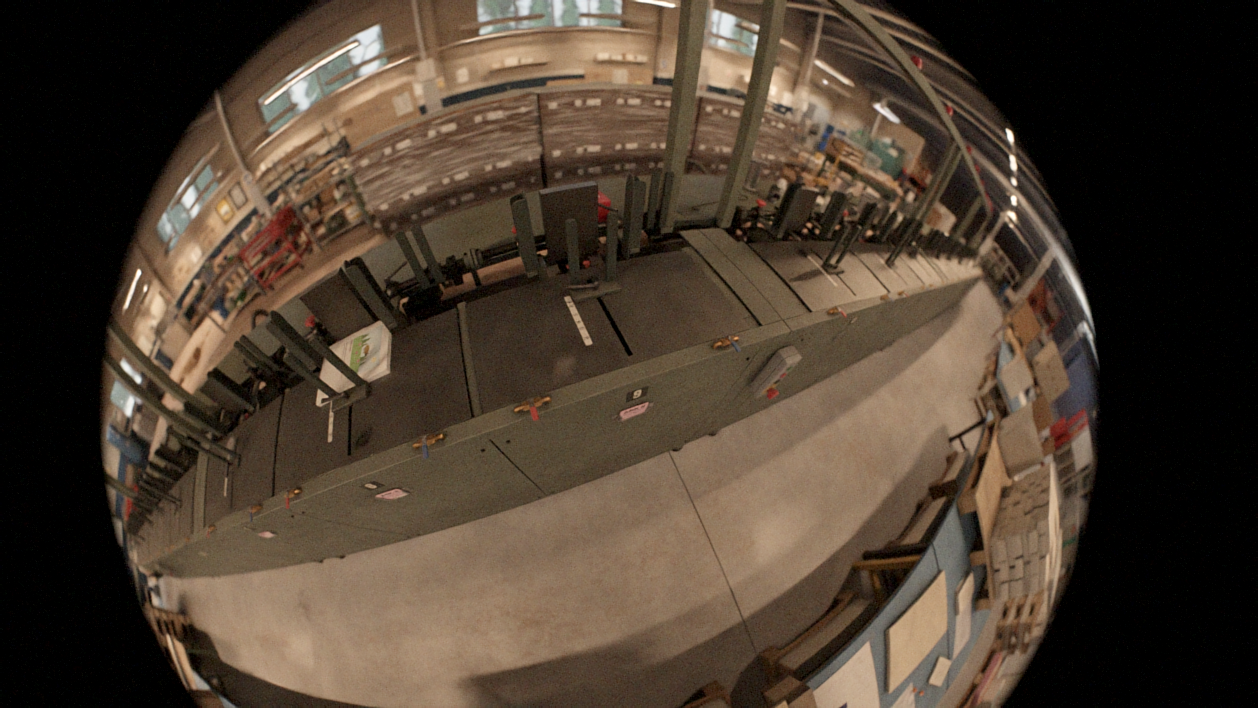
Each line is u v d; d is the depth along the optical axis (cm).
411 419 53.7
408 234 87.1
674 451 143.8
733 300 69.5
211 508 37.2
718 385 81.1
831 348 98.2
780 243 83.8
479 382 57.4
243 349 43.6
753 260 77.3
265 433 51.0
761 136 166.2
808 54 255.3
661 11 213.6
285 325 44.3
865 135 387.0
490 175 152.3
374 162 105.7
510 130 128.9
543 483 102.8
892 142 318.7
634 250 71.3
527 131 133.4
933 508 102.7
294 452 49.2
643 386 60.9
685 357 60.2
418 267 60.7
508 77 322.3
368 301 52.2
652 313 65.5
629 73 238.2
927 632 46.3
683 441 129.0
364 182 112.8
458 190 152.6
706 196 96.9
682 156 59.5
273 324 40.1
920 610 52.5
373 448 50.7
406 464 51.2
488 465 69.4
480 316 65.4
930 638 44.2
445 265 66.8
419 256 79.0
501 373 58.3
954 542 63.2
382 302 54.6
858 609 84.1
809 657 75.7
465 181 149.0
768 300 69.3
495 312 65.9
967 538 61.9
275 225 186.3
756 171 94.4
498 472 76.3
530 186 171.6
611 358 59.8
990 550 44.6
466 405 55.1
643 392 65.3
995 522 50.0
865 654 52.1
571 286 63.3
